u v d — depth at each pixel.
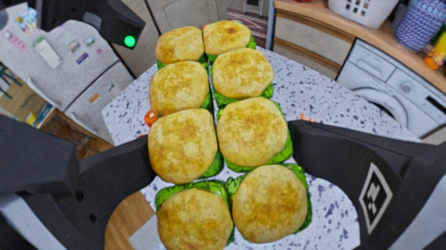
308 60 0.706
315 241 0.245
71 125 1.195
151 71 0.685
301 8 0.516
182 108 0.073
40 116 0.646
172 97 0.072
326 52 0.594
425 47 0.267
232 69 0.075
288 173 0.056
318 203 0.295
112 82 0.886
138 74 1.271
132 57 1.137
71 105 0.717
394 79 0.394
